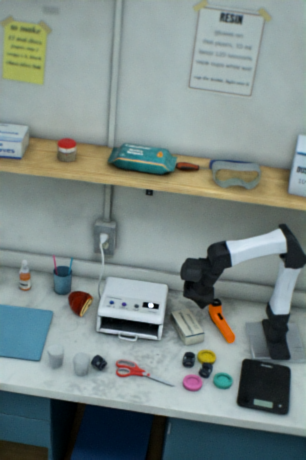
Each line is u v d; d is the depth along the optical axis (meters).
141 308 2.506
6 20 2.209
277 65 2.164
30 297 2.687
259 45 2.132
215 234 2.595
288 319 2.441
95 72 2.278
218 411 2.303
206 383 2.395
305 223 2.503
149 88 2.284
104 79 2.289
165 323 2.612
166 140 2.391
